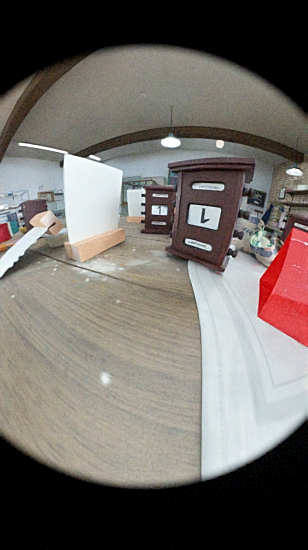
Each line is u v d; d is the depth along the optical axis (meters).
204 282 0.131
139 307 0.100
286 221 0.188
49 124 0.958
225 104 0.621
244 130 1.008
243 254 0.229
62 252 0.208
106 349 0.065
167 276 0.144
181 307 0.100
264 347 0.054
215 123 1.133
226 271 0.157
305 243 0.052
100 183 0.162
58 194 3.299
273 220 1.964
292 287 0.059
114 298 0.108
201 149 2.318
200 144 2.065
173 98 0.766
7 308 0.075
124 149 2.734
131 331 0.079
